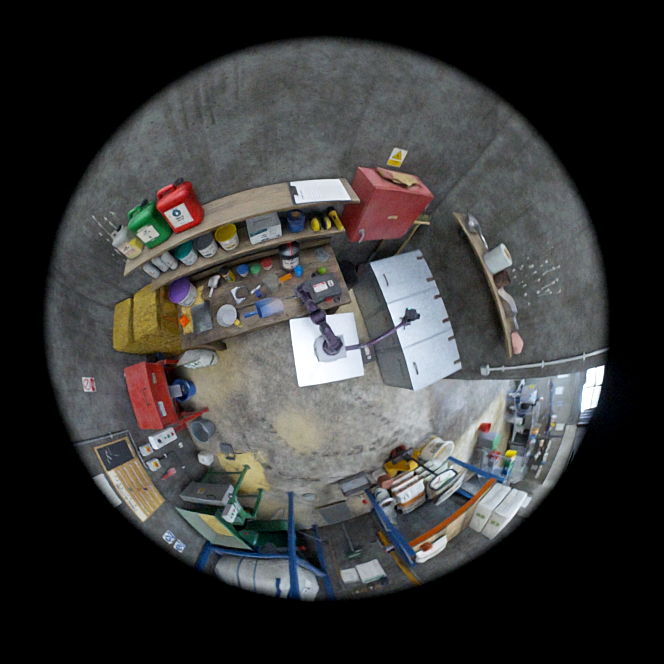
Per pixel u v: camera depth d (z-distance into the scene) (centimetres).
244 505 146.3
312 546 100.1
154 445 62.8
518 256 68.5
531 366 67.0
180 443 134.4
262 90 20.0
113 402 59.1
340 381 217.7
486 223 86.5
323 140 57.0
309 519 155.2
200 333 123.9
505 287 89.1
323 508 160.2
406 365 160.5
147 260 58.5
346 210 114.5
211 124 27.2
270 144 51.9
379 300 181.7
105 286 60.2
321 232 110.4
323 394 211.0
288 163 67.3
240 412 189.1
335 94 28.9
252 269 135.3
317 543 103.6
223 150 44.4
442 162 72.5
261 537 100.0
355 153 68.7
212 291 129.3
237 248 99.3
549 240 35.1
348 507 164.6
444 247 142.6
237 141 43.0
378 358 220.1
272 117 36.6
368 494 160.1
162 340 118.4
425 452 181.6
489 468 177.6
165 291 110.4
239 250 99.2
